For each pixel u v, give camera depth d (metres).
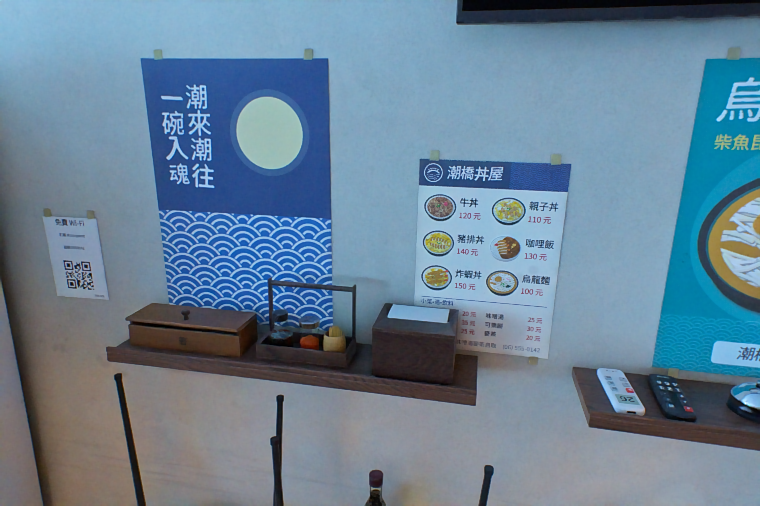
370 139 1.041
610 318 1.043
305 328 1.057
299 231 1.124
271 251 1.150
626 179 0.967
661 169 0.951
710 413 0.926
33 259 1.287
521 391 1.125
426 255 1.081
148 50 1.083
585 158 0.971
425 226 1.065
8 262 1.304
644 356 1.051
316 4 0.991
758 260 0.959
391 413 1.205
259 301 1.191
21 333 1.358
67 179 1.206
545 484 1.175
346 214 1.094
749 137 0.908
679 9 0.803
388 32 0.979
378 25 0.979
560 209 1.002
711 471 1.089
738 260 0.965
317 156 1.070
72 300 1.298
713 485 1.096
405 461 1.233
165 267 1.216
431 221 1.059
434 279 1.092
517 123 0.977
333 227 1.108
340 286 1.082
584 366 1.081
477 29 0.948
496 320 1.090
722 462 1.079
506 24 0.936
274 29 1.020
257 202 1.125
